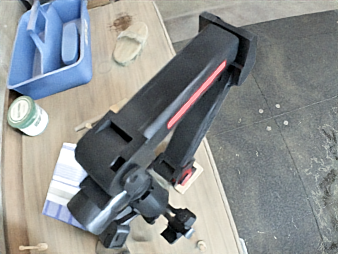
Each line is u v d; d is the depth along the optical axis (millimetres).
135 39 768
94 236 589
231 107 1666
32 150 718
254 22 1977
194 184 618
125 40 802
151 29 863
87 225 273
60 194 635
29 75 825
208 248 546
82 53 690
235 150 1538
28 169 692
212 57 287
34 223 619
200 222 576
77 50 777
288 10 2003
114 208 294
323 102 1589
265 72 1750
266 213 1348
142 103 265
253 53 341
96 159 236
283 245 1253
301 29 1892
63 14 908
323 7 1989
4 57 760
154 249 561
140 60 806
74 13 919
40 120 708
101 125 251
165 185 626
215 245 547
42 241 594
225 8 2096
